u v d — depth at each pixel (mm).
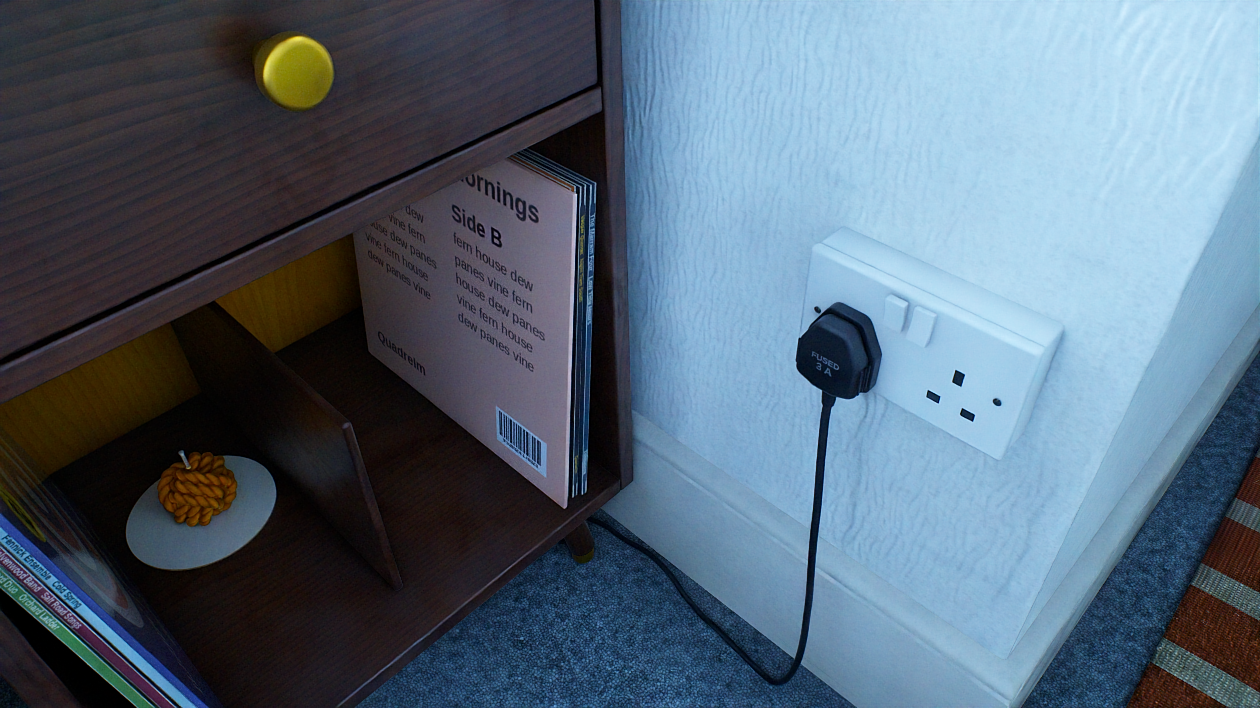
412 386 941
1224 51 376
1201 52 382
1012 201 478
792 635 826
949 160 492
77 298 403
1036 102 443
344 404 926
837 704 810
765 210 610
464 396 867
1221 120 389
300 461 770
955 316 499
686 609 887
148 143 395
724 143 607
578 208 650
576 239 666
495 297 757
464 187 724
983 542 617
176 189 413
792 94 546
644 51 618
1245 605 864
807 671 835
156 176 404
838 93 522
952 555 646
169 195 412
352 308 1043
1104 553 732
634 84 641
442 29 478
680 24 582
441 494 834
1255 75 372
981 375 505
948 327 505
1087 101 425
